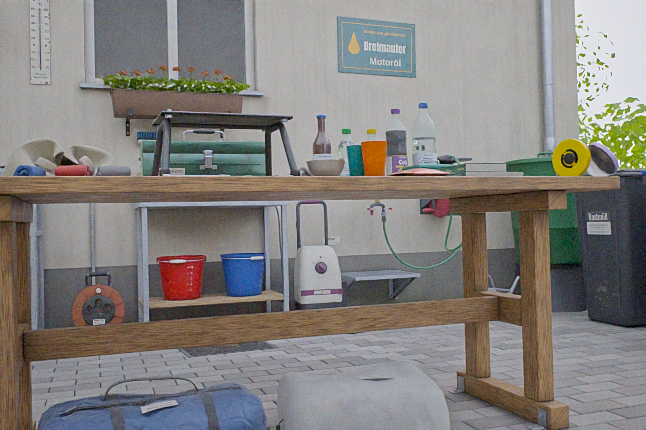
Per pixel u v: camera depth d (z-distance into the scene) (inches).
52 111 154.45
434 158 94.98
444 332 147.65
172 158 78.95
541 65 203.72
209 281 166.18
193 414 61.70
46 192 57.58
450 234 190.84
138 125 161.17
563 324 154.30
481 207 91.05
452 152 191.82
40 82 153.48
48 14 154.55
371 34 183.58
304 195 75.64
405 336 143.69
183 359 125.08
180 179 61.62
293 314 77.60
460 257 191.80
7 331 60.08
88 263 156.30
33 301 132.32
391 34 185.75
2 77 150.94
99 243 157.28
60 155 73.83
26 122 152.44
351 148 73.80
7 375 59.98
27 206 72.64
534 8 203.38
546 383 80.63
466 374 95.73
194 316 164.63
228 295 156.35
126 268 159.28
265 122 74.05
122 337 70.84
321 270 160.23
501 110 198.14
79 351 69.30
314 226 176.36
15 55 152.01
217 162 80.64
